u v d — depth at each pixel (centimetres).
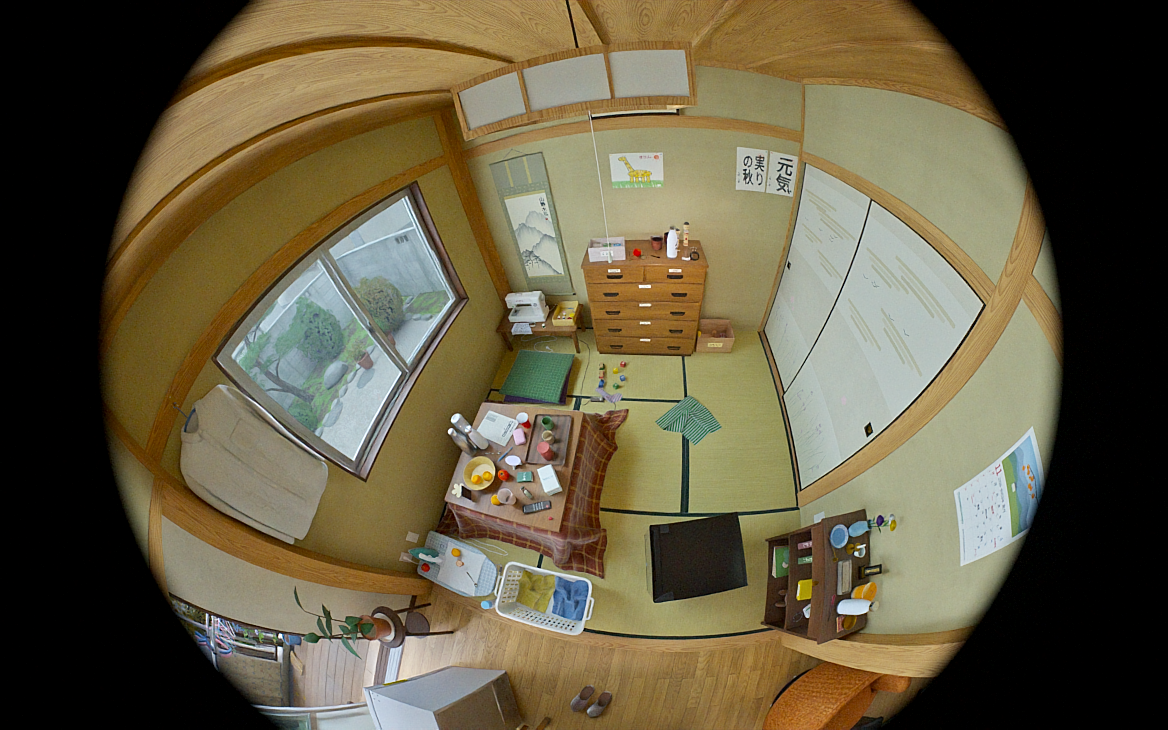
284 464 66.3
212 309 38.1
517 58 79.9
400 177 129.7
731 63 91.2
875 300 84.6
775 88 94.7
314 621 47.7
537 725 58.1
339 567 74.9
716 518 109.9
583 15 40.9
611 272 194.4
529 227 220.0
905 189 45.8
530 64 31.0
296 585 50.7
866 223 81.2
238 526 32.9
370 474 121.9
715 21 37.3
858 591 44.0
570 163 174.0
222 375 44.0
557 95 36.0
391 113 94.3
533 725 58.0
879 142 49.4
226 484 34.4
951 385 34.8
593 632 111.9
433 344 186.6
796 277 175.3
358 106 55.4
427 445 174.0
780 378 208.4
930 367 48.1
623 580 134.7
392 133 112.6
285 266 71.7
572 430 174.7
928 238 41.1
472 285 227.1
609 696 74.9
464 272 214.3
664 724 51.2
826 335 134.3
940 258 37.1
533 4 32.3
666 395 225.0
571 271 248.5
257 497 47.9
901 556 35.9
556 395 229.1
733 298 233.8
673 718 53.9
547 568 146.3
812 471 133.7
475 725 37.6
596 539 152.7
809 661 52.7
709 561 96.2
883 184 58.9
